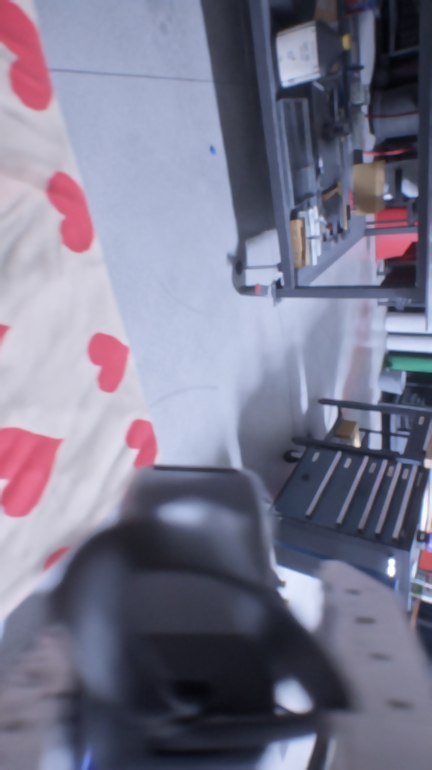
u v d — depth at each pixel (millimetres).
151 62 1543
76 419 279
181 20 1657
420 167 1588
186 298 1850
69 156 254
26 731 62
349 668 71
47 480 264
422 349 5187
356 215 2850
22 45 223
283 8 1626
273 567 83
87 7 1295
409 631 80
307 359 3131
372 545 2111
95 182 1383
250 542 84
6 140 222
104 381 296
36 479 257
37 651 78
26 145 231
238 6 1979
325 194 2279
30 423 250
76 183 260
